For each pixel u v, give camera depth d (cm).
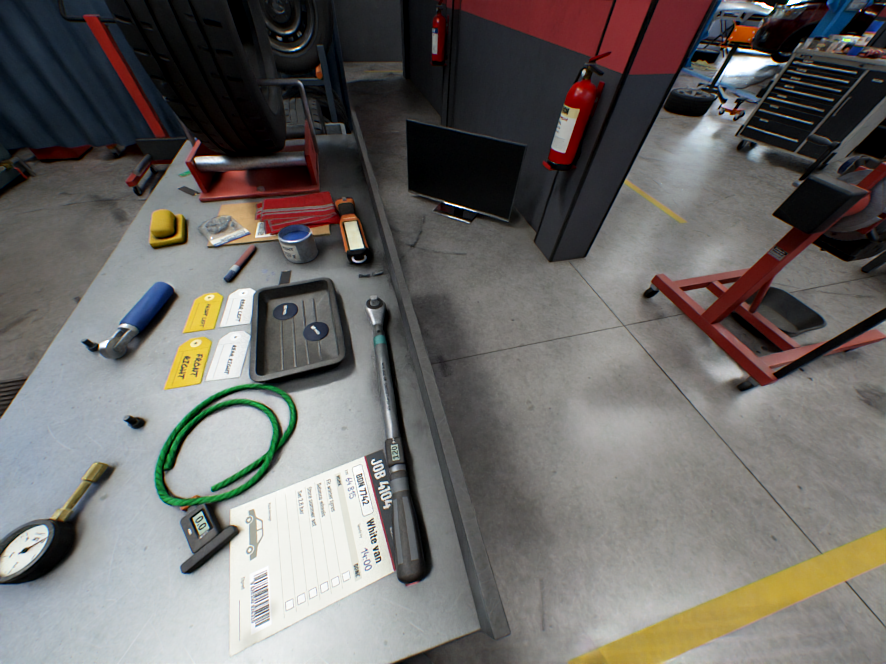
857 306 205.1
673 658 95.9
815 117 321.0
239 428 47.8
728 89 594.2
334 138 126.1
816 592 107.8
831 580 110.2
